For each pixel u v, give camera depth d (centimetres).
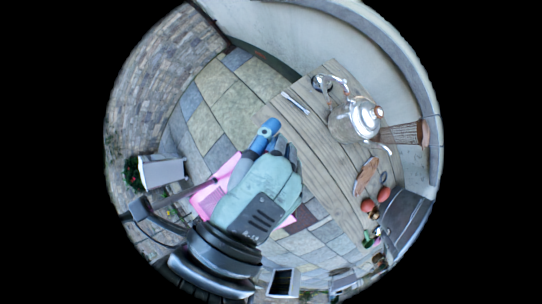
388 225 15.6
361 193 30.8
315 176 34.4
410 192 13.1
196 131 136.7
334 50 29.9
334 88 31.8
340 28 15.3
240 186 7.3
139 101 60.7
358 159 31.1
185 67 104.1
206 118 132.1
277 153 9.1
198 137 136.0
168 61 65.7
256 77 116.9
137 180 79.6
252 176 7.7
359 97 17.2
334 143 32.9
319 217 108.1
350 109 17.9
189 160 142.1
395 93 17.0
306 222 111.6
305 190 111.0
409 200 10.8
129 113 47.2
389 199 23.5
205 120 132.5
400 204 15.0
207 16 35.6
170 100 130.3
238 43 105.3
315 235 109.0
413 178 17.7
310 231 111.0
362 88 29.1
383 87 21.7
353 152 31.5
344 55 27.9
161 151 168.1
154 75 60.6
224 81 125.8
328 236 105.3
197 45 83.2
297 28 30.8
